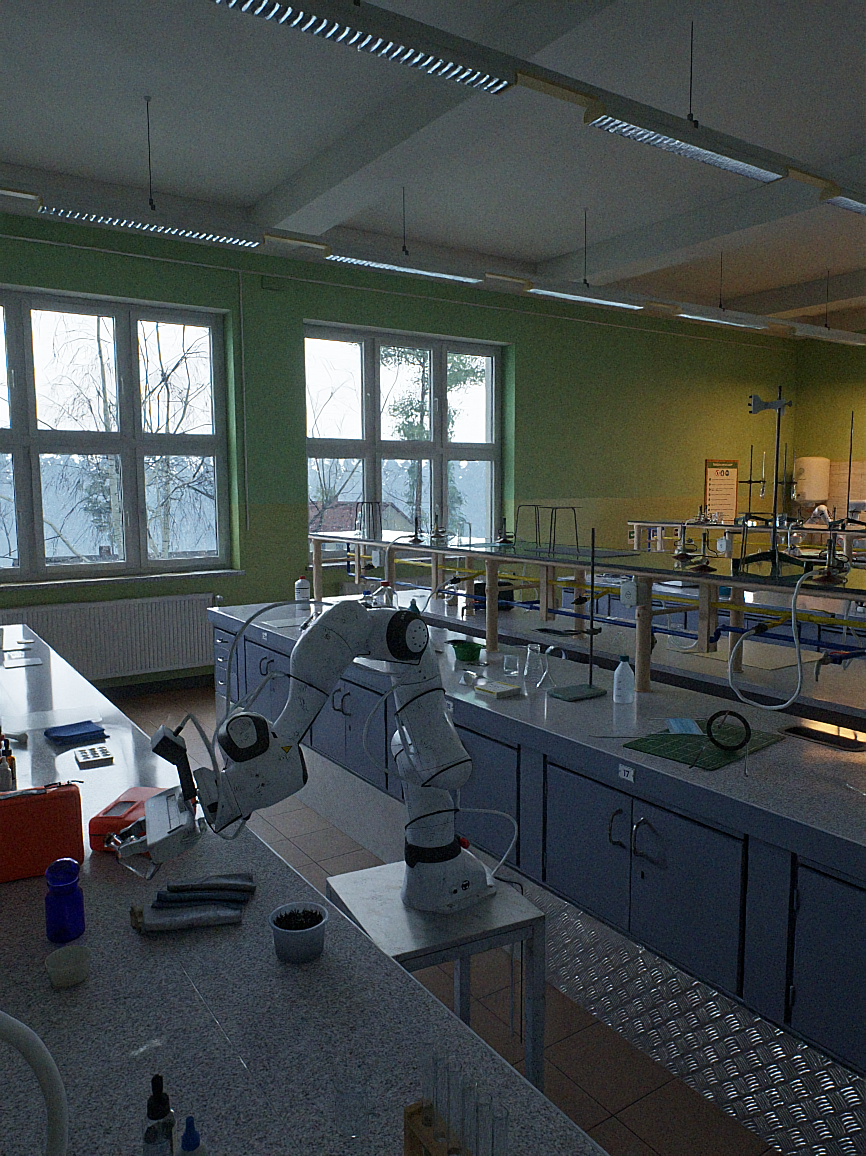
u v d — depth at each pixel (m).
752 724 2.717
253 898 1.586
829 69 4.411
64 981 1.303
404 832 3.512
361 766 3.798
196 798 2.097
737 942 2.133
